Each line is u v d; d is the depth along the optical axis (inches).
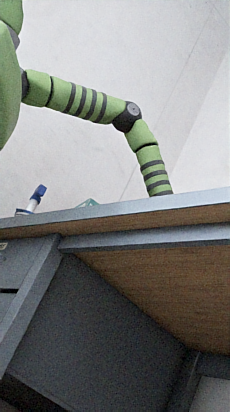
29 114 85.58
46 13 89.10
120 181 95.95
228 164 94.67
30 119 85.62
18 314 54.59
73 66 91.62
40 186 77.88
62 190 88.26
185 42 109.31
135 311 66.40
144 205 47.98
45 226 58.61
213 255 49.15
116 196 95.12
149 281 59.33
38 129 86.38
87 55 93.65
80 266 61.93
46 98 72.09
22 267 59.10
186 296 58.62
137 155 76.86
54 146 87.99
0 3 51.72
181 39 108.66
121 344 64.66
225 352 67.37
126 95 98.44
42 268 56.72
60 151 88.63
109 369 63.28
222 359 67.92
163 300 62.01
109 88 96.10
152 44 103.54
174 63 106.85
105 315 63.55
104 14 96.76
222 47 116.41
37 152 85.92
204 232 44.75
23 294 55.66
